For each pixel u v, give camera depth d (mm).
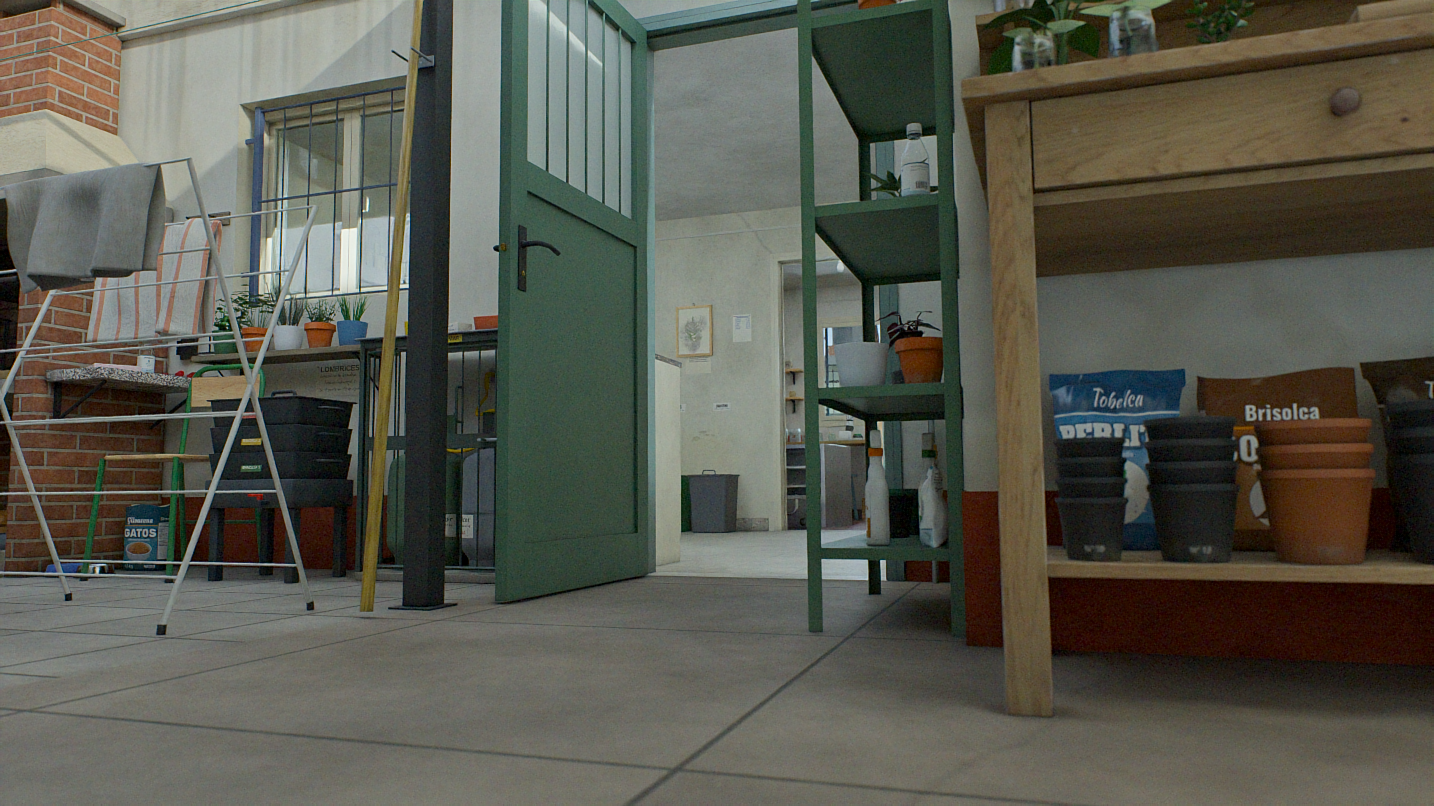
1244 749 1122
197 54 4424
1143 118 1312
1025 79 1329
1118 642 1791
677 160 6308
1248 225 1482
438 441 2624
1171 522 1347
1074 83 1310
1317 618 1691
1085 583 1817
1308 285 1738
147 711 1373
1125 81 1304
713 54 4780
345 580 3428
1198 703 1362
